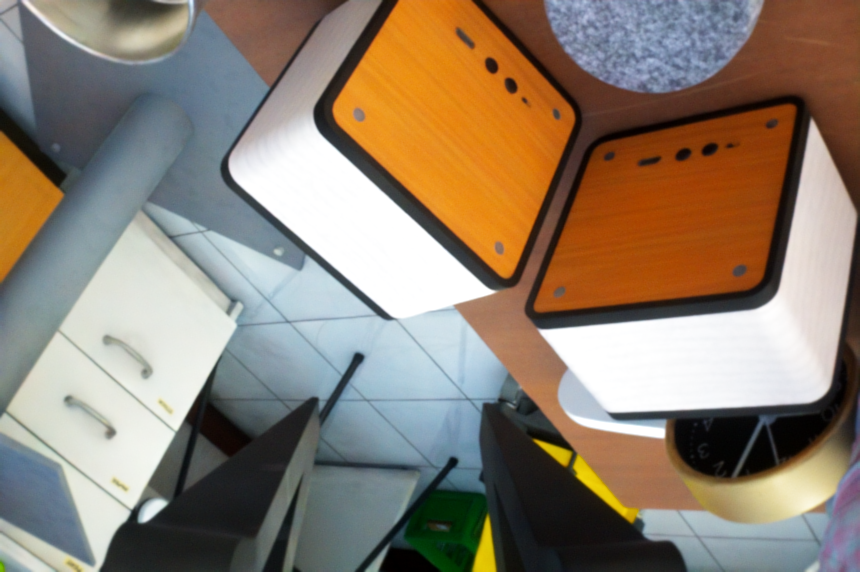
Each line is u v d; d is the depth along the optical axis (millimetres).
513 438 200
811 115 346
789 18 319
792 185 313
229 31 429
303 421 204
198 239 2111
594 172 381
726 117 356
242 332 2368
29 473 1244
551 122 373
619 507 1914
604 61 324
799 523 2097
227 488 177
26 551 1724
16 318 1474
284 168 329
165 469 2665
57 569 1795
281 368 2438
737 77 346
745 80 346
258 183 341
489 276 332
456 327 1992
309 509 2711
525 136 361
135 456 1964
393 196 318
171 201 2008
